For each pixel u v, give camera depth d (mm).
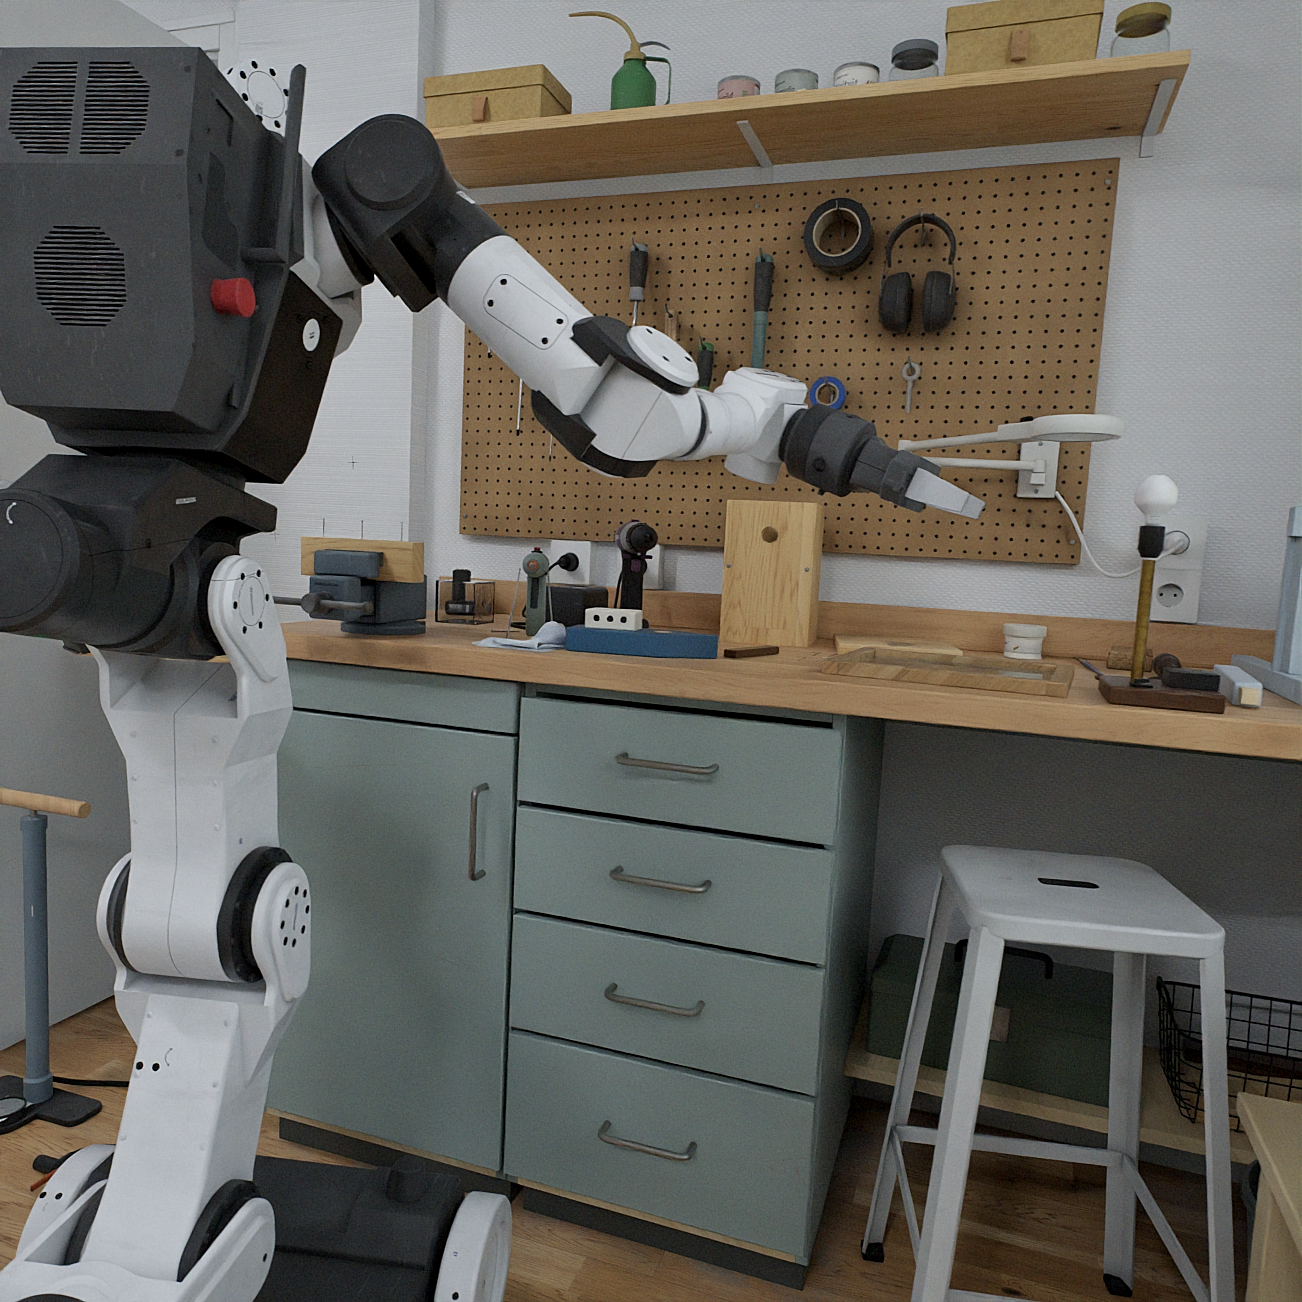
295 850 1549
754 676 1261
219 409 882
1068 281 1648
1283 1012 1663
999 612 1726
